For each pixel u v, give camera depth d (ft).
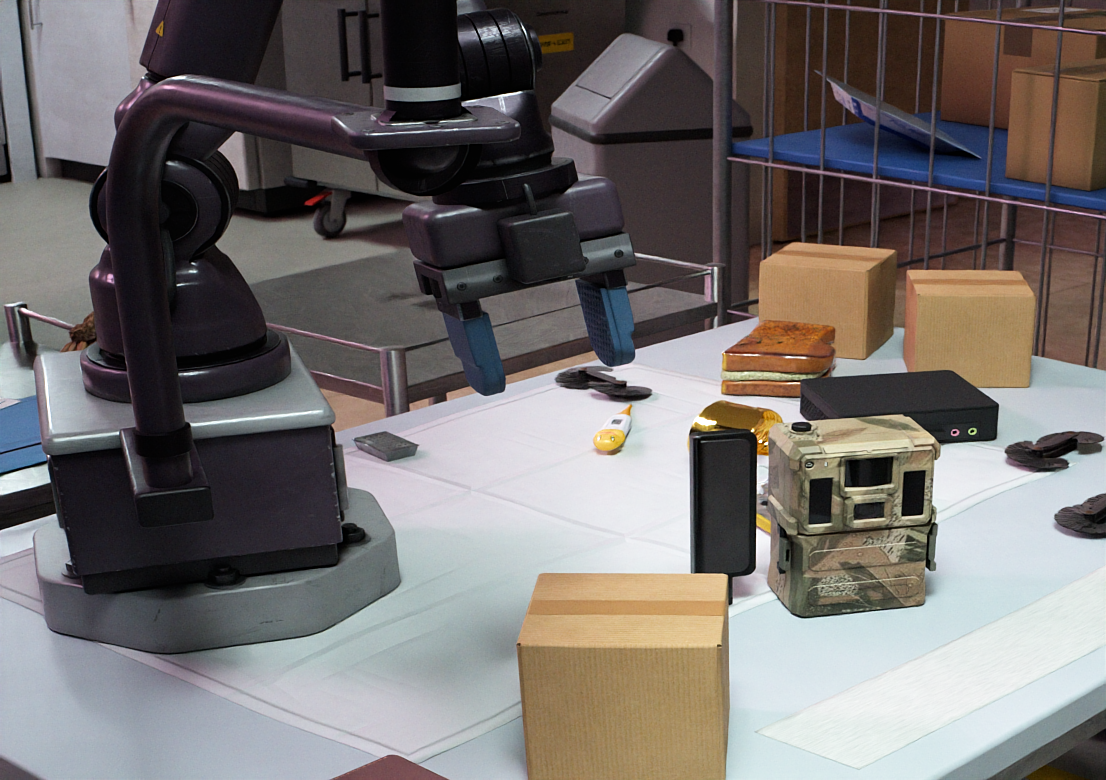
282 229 18.862
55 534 4.085
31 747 3.462
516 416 5.368
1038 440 5.286
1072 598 4.295
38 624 3.971
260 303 6.484
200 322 3.723
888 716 3.723
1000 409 5.580
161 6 3.479
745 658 3.947
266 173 19.004
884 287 6.057
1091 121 7.552
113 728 3.548
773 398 5.596
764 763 3.531
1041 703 3.804
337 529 3.908
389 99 2.312
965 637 4.079
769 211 8.511
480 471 4.935
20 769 3.403
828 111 18.436
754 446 4.005
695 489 4.003
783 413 5.466
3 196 20.495
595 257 3.050
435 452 5.064
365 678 3.788
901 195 19.858
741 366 5.545
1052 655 4.011
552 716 3.334
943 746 3.620
